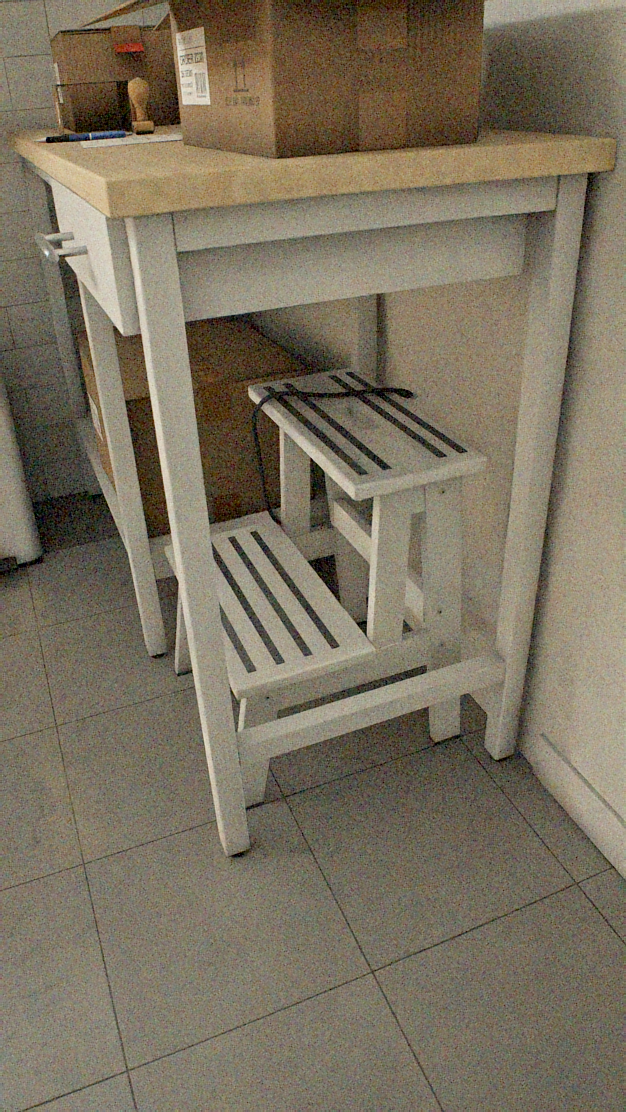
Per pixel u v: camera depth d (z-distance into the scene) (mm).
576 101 790
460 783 1179
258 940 977
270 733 1002
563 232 799
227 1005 907
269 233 692
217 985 928
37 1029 889
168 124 1390
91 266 821
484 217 797
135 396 1275
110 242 678
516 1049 847
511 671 1107
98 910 1022
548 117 834
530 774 1187
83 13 1565
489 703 1174
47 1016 902
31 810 1170
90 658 1476
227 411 1340
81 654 1488
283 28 625
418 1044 858
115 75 1325
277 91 647
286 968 943
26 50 1560
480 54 701
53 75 1600
